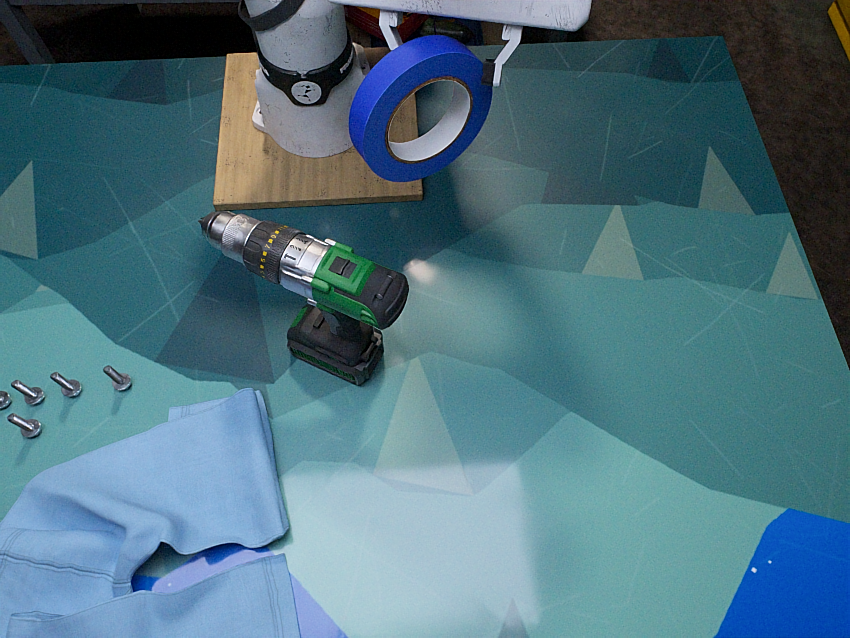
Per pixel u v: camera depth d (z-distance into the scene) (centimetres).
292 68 79.4
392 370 79.3
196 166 92.8
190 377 78.7
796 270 86.1
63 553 66.9
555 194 91.2
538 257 86.6
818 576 69.4
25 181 91.4
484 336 81.4
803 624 67.3
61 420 76.2
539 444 75.4
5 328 81.3
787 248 87.6
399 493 72.8
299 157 91.5
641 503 72.6
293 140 90.0
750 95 201.0
